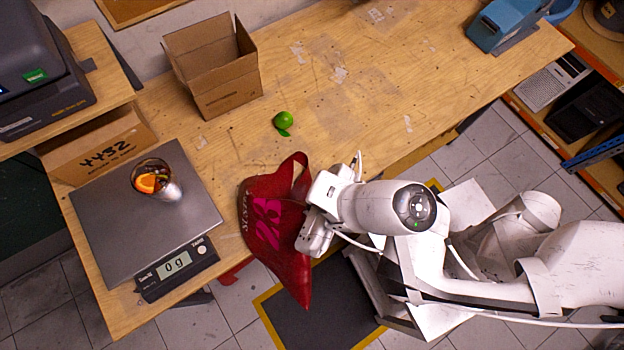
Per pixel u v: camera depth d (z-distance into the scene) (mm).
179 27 973
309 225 624
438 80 1089
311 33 1146
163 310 802
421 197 437
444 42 1152
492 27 1061
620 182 1828
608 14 1531
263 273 1675
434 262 478
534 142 2019
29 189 1166
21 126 643
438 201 508
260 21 1140
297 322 1590
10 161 1019
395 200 433
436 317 984
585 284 389
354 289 1656
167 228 823
